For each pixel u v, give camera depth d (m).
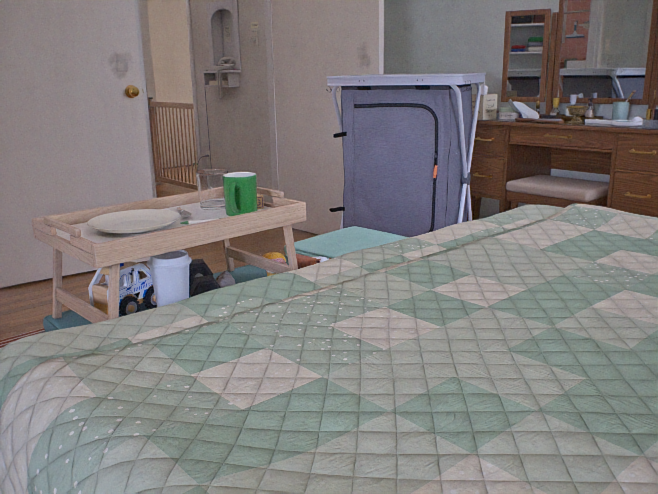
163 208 1.603
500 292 1.190
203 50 4.761
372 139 2.741
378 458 0.691
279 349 0.965
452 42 3.887
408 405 0.799
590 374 0.866
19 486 0.791
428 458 0.688
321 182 3.847
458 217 2.790
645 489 0.630
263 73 4.253
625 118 3.007
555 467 0.667
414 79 2.559
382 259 1.405
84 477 0.681
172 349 0.958
